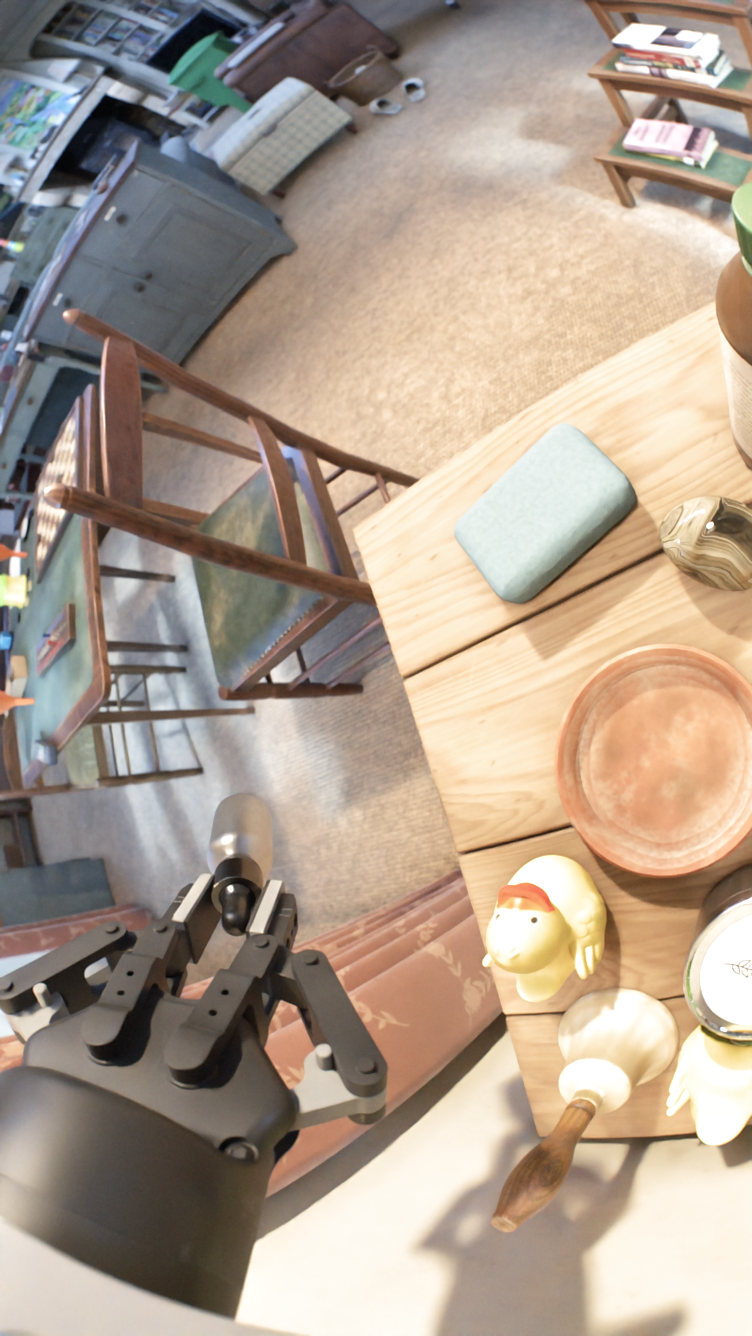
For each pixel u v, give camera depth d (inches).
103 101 87.52
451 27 38.05
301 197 63.54
